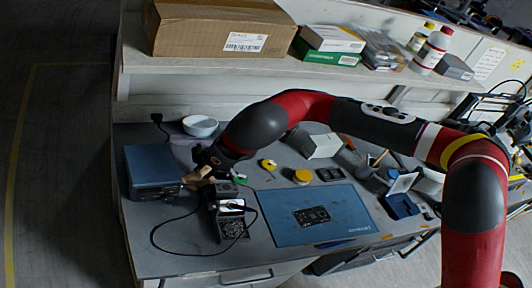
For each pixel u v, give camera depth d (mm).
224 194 889
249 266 823
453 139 617
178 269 757
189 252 798
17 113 1898
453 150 601
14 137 1765
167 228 832
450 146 610
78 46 2557
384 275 1725
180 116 1088
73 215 1545
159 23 596
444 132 633
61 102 2066
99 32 2780
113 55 1312
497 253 467
